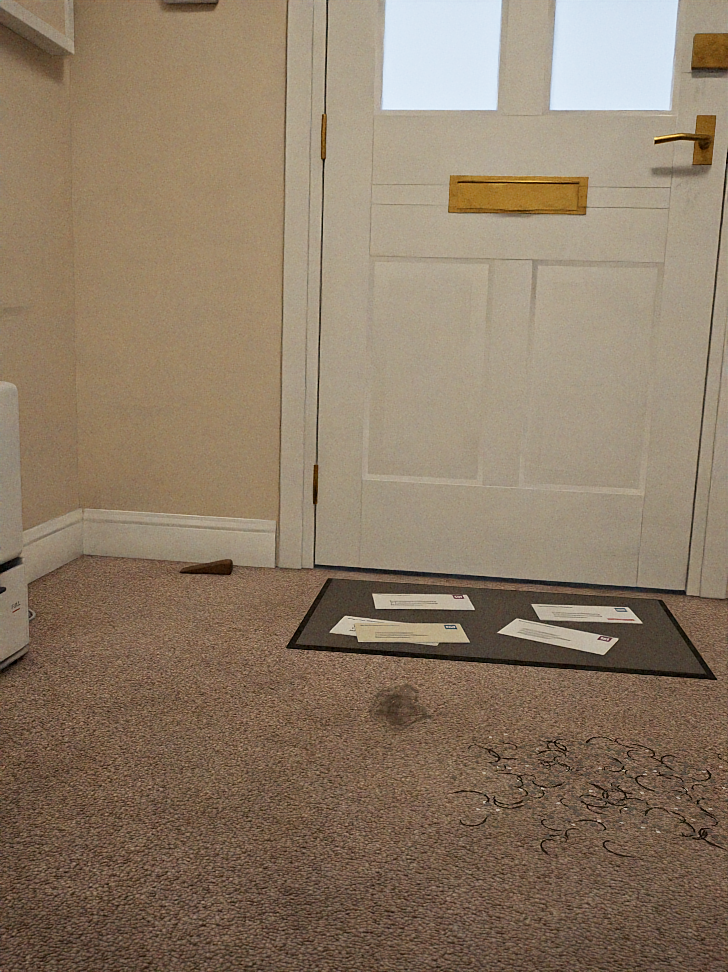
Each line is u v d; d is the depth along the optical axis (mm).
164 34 2138
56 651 1671
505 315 2132
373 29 2070
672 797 1215
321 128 2115
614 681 1617
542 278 2112
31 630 1779
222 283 2216
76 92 2191
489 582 2231
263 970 863
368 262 2157
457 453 2204
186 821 1116
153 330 2261
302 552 2301
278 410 2248
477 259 2122
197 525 2311
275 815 1137
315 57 2098
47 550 2174
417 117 2087
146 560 2328
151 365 2276
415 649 1731
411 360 2183
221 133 2157
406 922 940
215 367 2253
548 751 1337
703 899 996
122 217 2225
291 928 925
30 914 933
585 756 1325
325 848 1069
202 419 2280
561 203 2067
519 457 2182
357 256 2159
